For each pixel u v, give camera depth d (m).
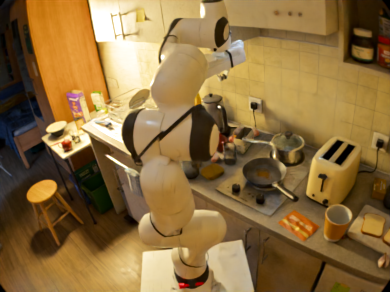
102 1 1.624
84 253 2.137
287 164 1.338
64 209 2.619
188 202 0.660
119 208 2.494
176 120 0.581
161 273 1.068
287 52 1.299
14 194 2.890
